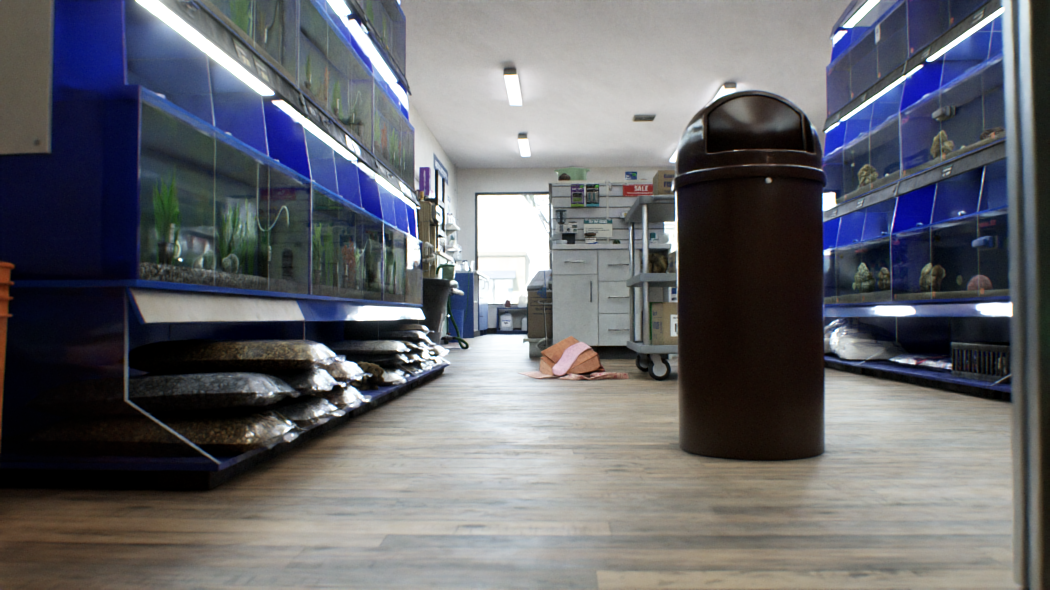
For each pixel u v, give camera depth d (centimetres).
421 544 103.6
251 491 135.3
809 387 164.5
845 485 137.5
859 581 87.7
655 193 376.4
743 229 163.3
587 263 546.1
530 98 934.7
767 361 162.0
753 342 162.4
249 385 143.2
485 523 114.1
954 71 395.3
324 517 117.7
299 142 234.0
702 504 124.8
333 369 202.5
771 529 109.7
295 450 177.2
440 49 760.6
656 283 381.8
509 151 1235.6
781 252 162.6
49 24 135.8
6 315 116.2
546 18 682.0
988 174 376.0
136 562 95.5
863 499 126.9
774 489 135.0
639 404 266.9
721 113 172.7
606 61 799.1
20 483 140.9
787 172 162.4
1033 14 76.8
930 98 395.4
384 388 276.7
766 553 98.6
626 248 544.2
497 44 747.5
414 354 343.0
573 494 132.5
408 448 179.7
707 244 167.3
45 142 135.3
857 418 226.5
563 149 1222.6
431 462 162.3
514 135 1126.3
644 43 746.1
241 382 142.3
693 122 174.0
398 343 314.1
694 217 170.1
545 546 102.5
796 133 172.1
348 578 90.0
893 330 459.6
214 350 171.4
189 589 86.1
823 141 1169.2
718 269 165.6
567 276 546.4
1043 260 76.2
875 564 93.6
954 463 156.5
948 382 306.9
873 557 96.4
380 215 331.1
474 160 1305.5
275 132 234.4
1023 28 77.8
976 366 315.3
